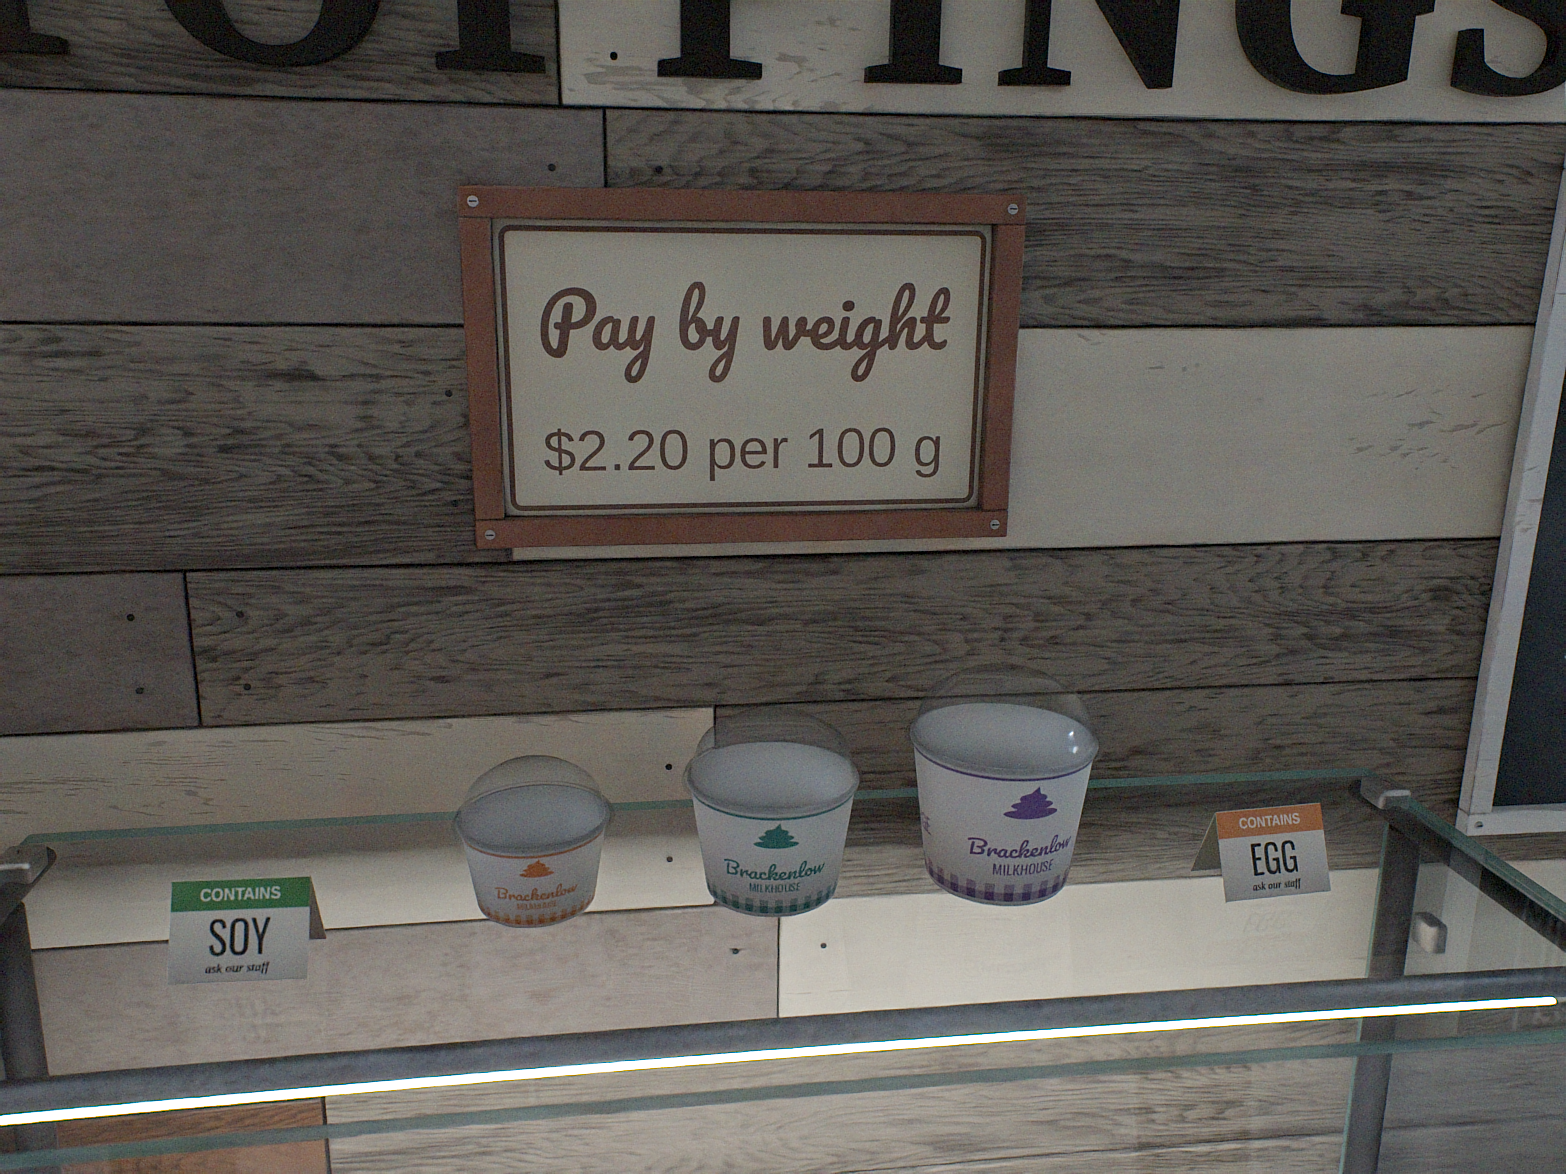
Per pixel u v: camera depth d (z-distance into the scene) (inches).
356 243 33.15
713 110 34.01
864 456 36.23
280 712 36.09
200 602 35.02
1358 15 34.84
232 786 36.47
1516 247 37.47
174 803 36.37
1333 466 38.63
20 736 35.38
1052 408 36.97
